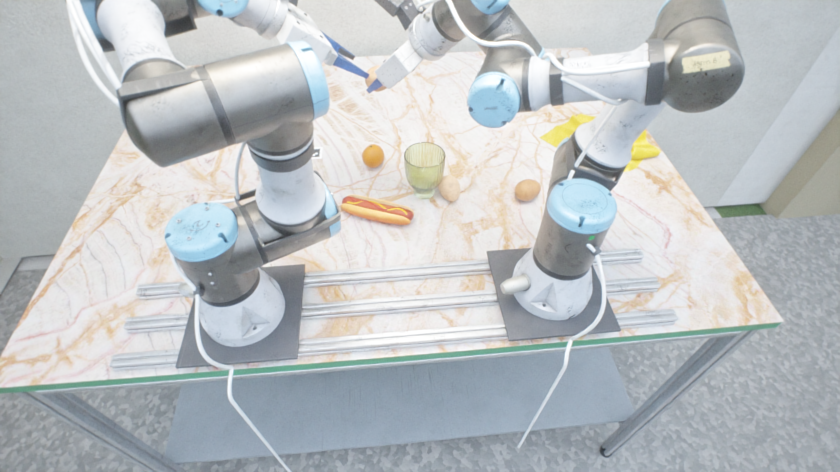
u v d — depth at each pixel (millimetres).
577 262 631
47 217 1729
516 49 553
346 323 740
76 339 720
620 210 911
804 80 1590
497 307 760
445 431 1190
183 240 550
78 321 742
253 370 696
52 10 1184
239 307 642
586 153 640
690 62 433
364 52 1363
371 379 1285
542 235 642
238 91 389
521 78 508
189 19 524
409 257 831
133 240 859
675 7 506
